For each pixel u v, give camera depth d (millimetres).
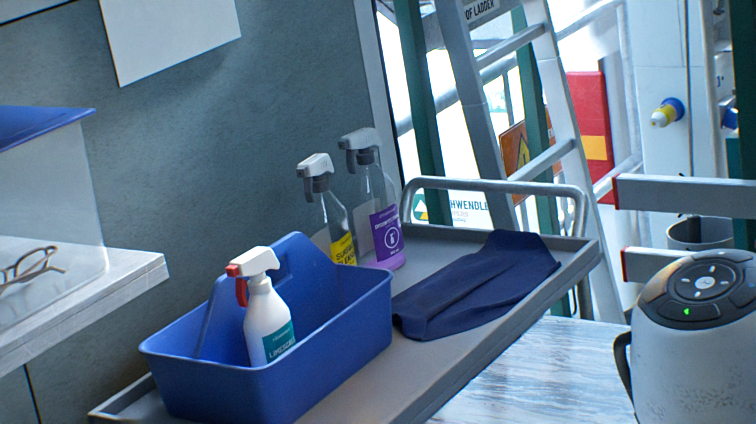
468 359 2057
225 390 1964
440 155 2885
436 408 1991
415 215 4669
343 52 2599
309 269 2169
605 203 4228
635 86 3850
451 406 1880
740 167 2881
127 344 2179
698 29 3469
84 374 2109
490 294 2303
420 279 2417
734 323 681
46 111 1649
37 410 2040
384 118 2724
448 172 4515
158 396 2147
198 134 2283
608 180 3755
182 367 1996
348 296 2233
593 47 4062
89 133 2085
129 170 2158
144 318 2206
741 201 2735
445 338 2172
